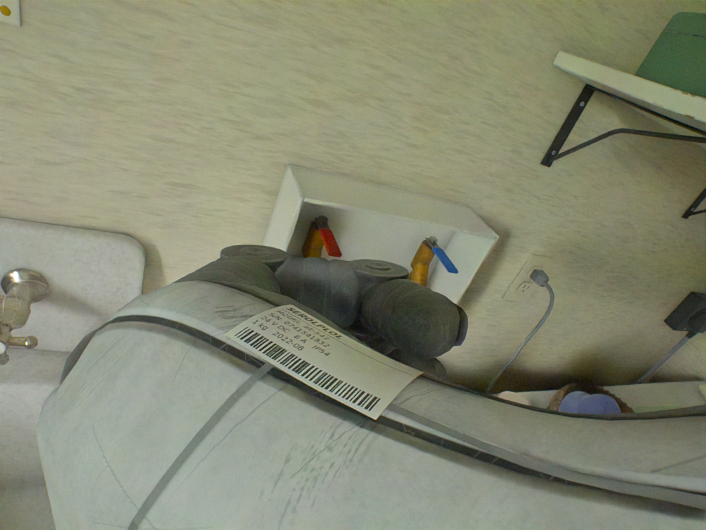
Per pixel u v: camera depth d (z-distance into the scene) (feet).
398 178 1.958
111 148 1.522
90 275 1.719
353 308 0.293
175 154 1.610
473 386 3.333
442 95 1.762
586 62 1.621
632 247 2.823
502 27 1.640
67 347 1.911
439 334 0.250
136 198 1.669
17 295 1.546
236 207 1.824
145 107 1.471
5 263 1.574
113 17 1.271
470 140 1.935
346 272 0.296
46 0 1.195
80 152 1.495
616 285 3.060
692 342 4.185
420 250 2.105
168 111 1.504
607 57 1.849
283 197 1.745
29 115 1.368
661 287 3.299
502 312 2.822
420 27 1.563
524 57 1.746
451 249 2.228
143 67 1.389
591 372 3.885
